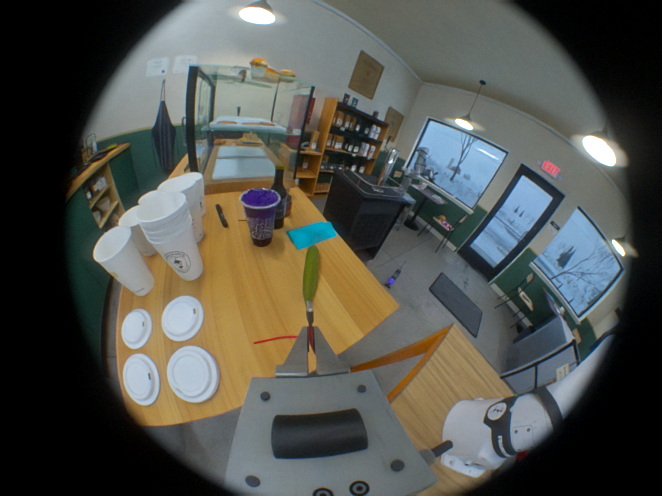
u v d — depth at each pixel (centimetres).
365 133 233.7
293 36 97.9
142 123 61.5
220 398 12.1
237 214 44.6
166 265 22.9
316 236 48.4
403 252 217.4
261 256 36.4
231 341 19.9
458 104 201.7
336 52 135.8
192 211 25.9
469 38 66.6
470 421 11.8
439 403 18.6
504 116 149.9
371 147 265.5
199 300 22.2
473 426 10.4
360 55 149.8
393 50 157.6
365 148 255.9
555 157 105.1
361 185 121.2
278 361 20.6
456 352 28.8
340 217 132.3
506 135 158.9
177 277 22.7
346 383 8.0
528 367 60.4
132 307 12.5
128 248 11.8
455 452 8.1
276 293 30.6
